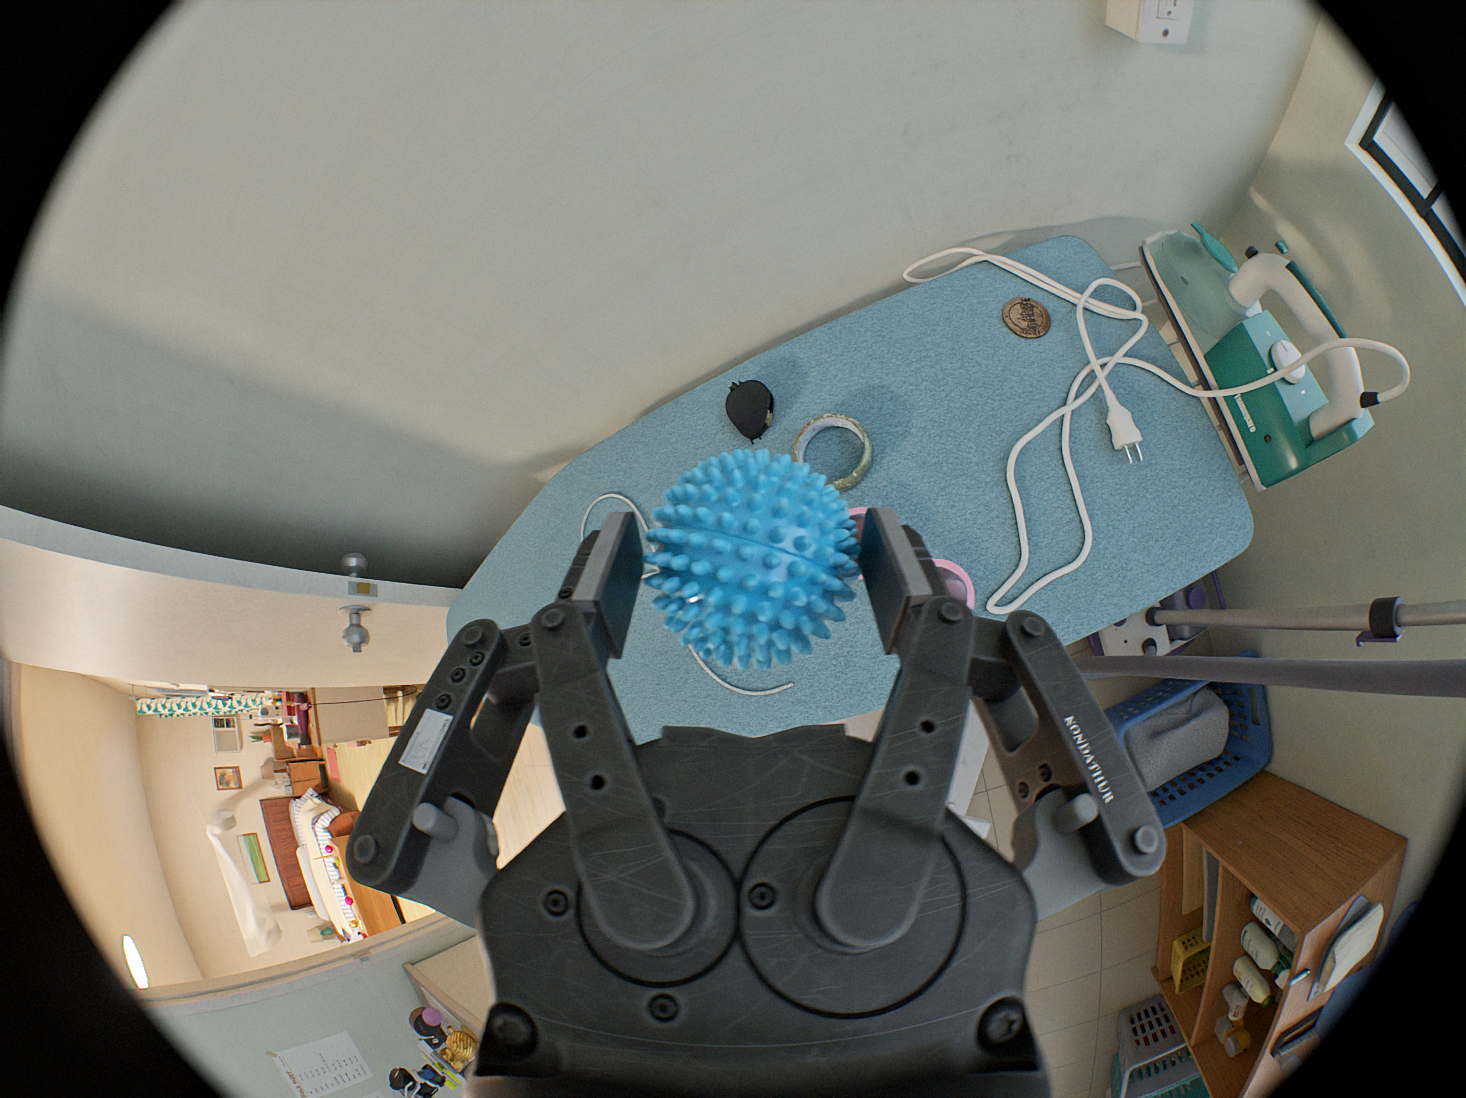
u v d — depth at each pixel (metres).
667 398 0.549
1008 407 0.320
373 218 0.187
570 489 0.514
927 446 0.345
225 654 0.427
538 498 0.539
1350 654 0.209
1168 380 0.250
